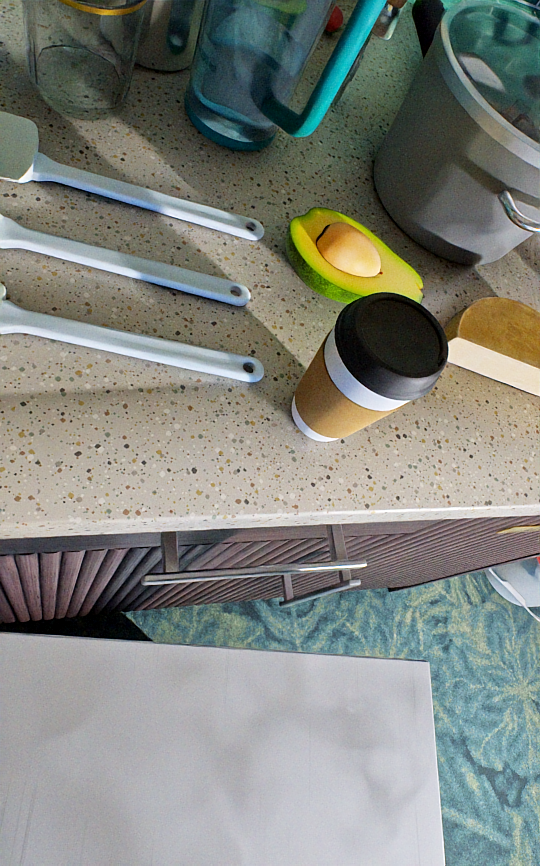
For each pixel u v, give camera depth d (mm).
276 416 381
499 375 460
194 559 605
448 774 1248
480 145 404
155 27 441
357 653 1286
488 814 1244
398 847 361
